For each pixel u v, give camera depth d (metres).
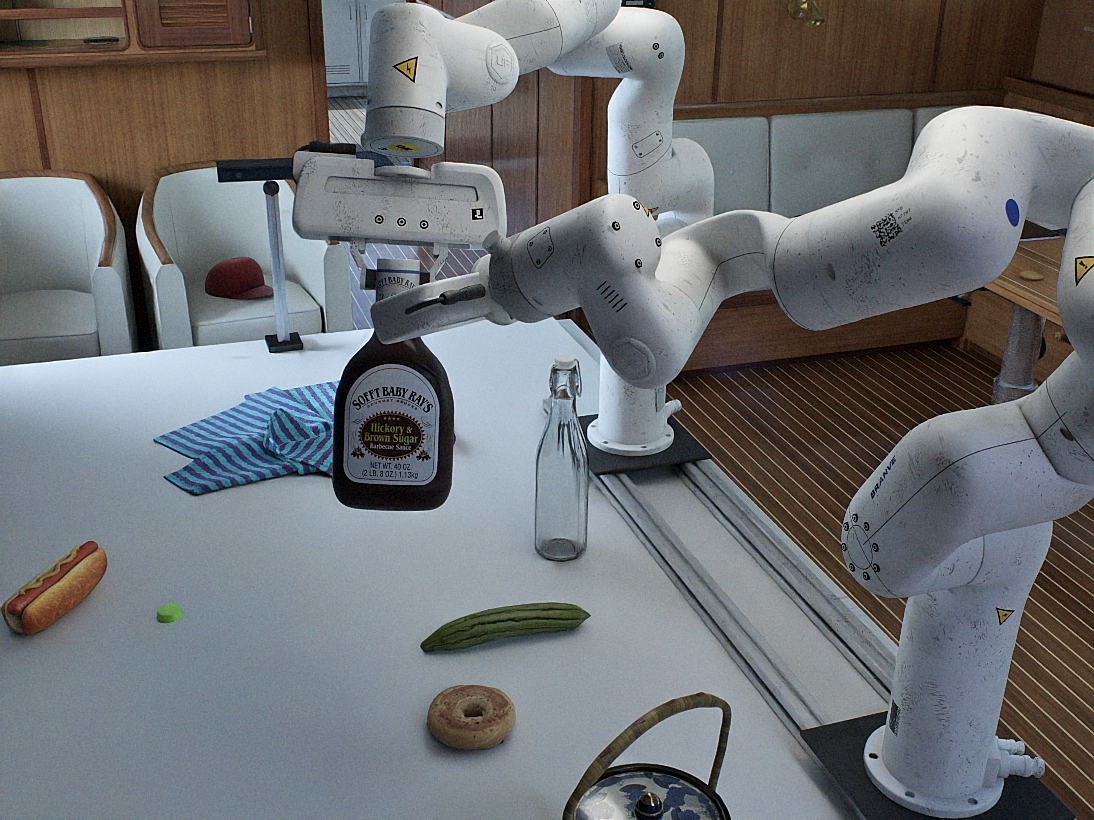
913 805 1.088
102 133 3.966
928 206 0.781
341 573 1.499
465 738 1.190
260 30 3.771
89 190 3.852
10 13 3.556
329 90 9.136
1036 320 3.338
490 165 5.675
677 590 1.476
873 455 3.858
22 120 3.874
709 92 4.590
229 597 1.448
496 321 1.038
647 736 1.233
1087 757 2.580
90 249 3.918
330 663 1.334
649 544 1.551
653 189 1.585
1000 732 2.649
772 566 1.506
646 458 1.715
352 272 5.425
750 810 1.140
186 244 4.034
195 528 1.592
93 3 3.794
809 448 3.896
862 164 4.791
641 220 0.944
